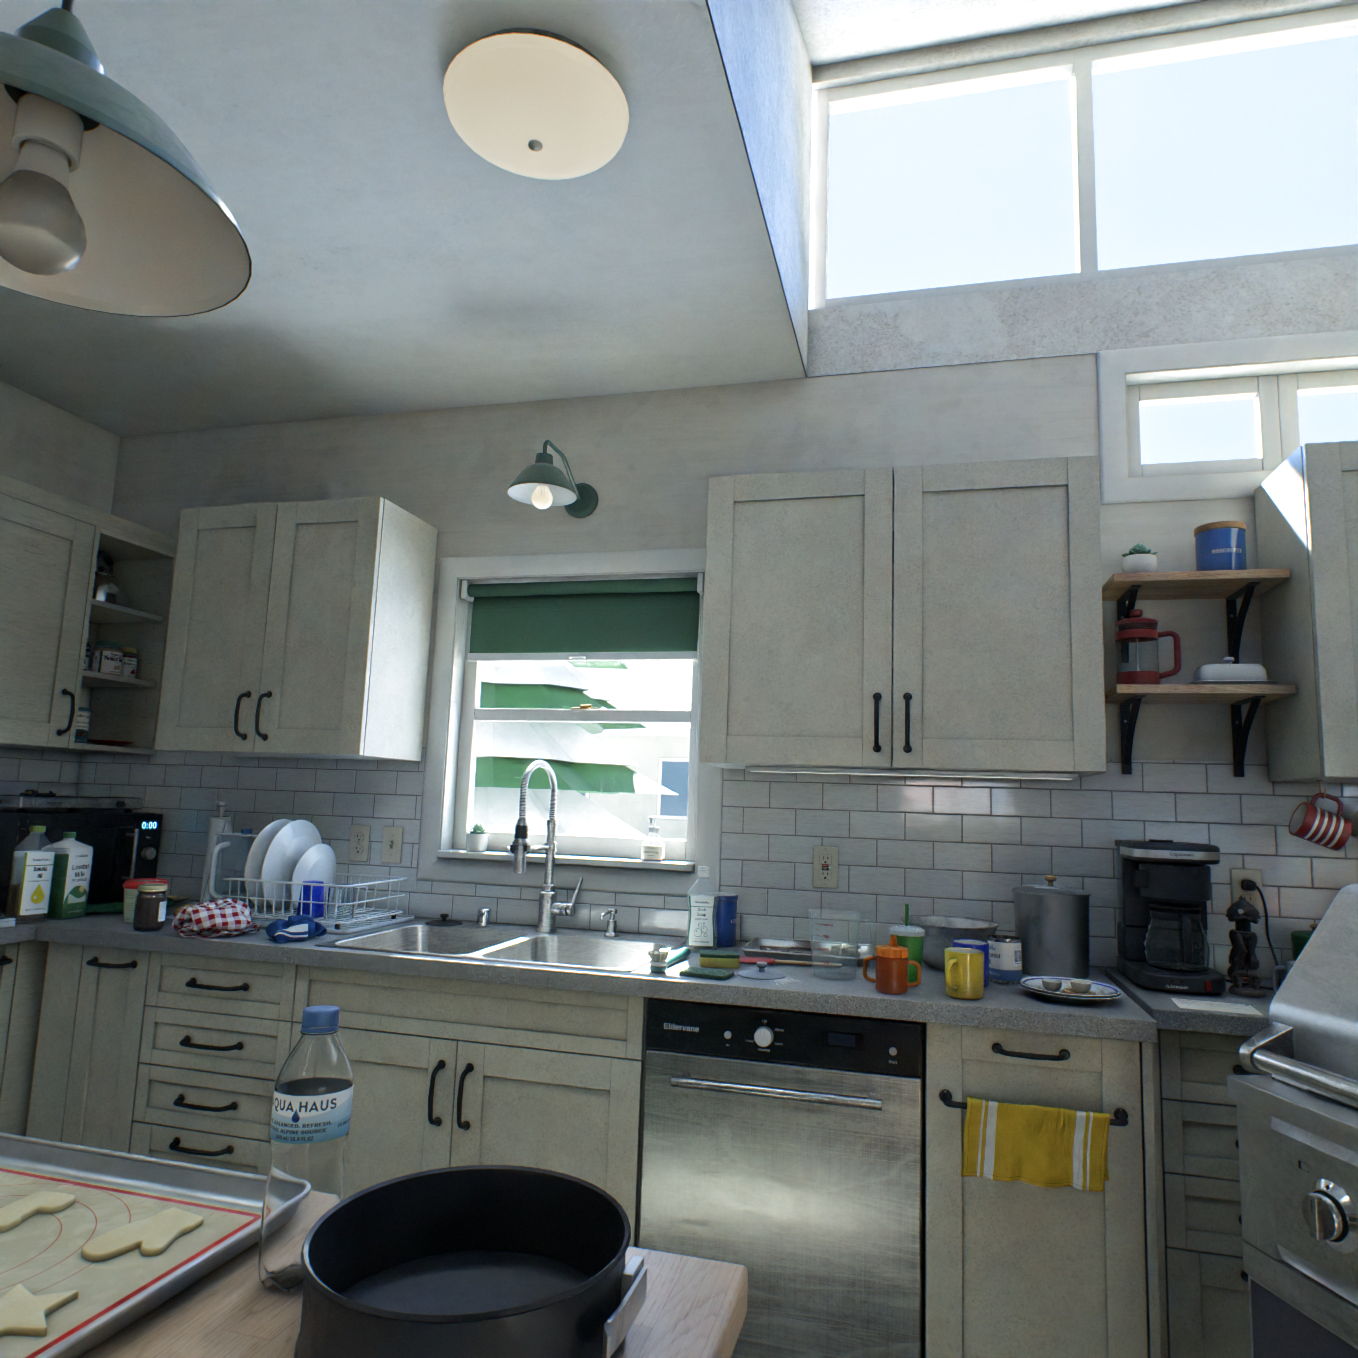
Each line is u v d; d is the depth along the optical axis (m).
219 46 1.598
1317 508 2.054
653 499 2.836
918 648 2.234
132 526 3.046
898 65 2.827
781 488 2.379
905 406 2.675
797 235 2.548
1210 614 2.392
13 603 2.673
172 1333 0.639
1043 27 2.724
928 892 2.470
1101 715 2.108
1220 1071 1.846
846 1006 1.877
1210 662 2.376
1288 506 2.169
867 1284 1.828
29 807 2.669
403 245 2.165
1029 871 2.413
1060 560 2.186
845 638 2.290
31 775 3.071
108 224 0.720
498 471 2.988
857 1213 1.851
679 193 1.947
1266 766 2.307
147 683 3.144
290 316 2.508
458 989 2.138
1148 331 2.527
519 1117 2.067
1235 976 2.024
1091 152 2.667
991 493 2.249
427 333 2.576
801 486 2.366
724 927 2.462
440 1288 0.705
